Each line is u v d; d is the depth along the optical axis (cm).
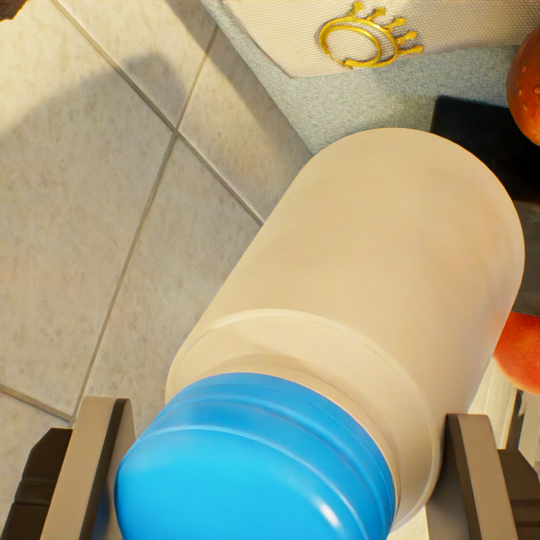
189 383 11.3
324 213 14.3
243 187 45.4
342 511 9.3
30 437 32.0
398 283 12.5
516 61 26.0
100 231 35.0
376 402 11.2
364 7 28.9
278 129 48.4
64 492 10.1
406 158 16.3
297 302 11.6
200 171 41.5
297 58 33.2
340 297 11.8
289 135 49.7
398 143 17.0
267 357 11.3
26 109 30.4
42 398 32.5
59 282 33.0
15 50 29.5
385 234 13.6
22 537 9.9
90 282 34.7
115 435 11.1
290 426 9.7
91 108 33.8
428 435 11.5
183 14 38.9
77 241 33.8
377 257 12.9
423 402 11.3
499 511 10.1
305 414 10.0
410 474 11.6
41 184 31.6
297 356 11.3
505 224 16.7
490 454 11.0
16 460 31.3
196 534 9.9
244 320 11.8
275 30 31.7
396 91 33.6
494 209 16.5
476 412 99.0
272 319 11.6
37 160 31.2
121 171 35.9
